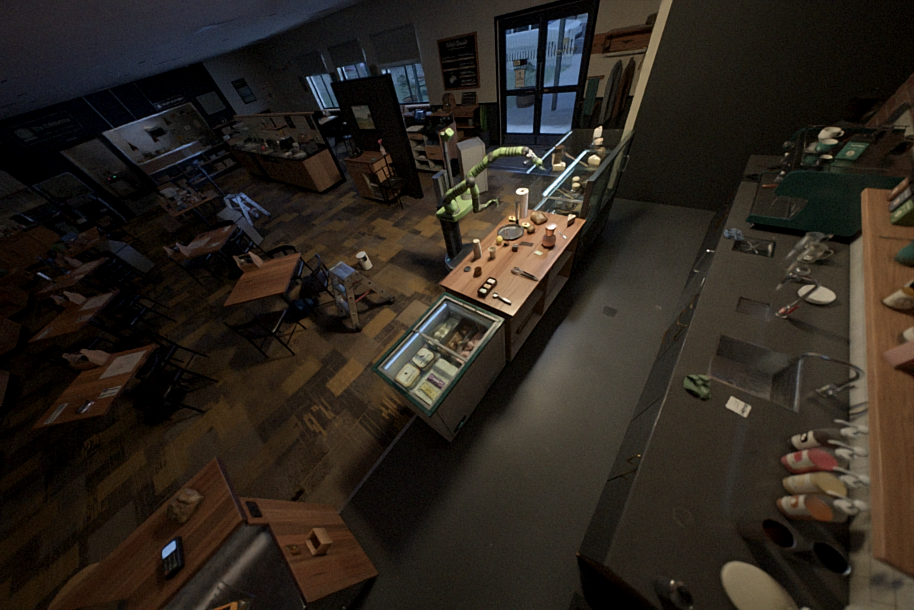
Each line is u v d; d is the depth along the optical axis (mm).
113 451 3107
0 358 4840
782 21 2384
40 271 7664
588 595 1664
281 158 6841
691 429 1365
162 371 3237
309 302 4111
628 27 3974
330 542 1646
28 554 2544
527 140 6205
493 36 5166
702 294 1844
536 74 5167
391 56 6757
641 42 4046
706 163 3326
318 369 3260
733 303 1755
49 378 4277
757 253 2003
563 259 2879
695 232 3426
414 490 2224
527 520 1953
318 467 2507
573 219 2571
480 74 5781
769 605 962
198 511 1435
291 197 7311
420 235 4728
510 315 2057
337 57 7856
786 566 1026
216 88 9588
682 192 3676
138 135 11199
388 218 5380
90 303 4048
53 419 2593
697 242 3313
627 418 2241
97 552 2427
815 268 1795
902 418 889
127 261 5772
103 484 2858
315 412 2888
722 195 3440
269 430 2863
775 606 958
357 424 2701
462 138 6978
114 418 3435
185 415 3228
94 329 4966
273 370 3401
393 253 4539
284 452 2670
